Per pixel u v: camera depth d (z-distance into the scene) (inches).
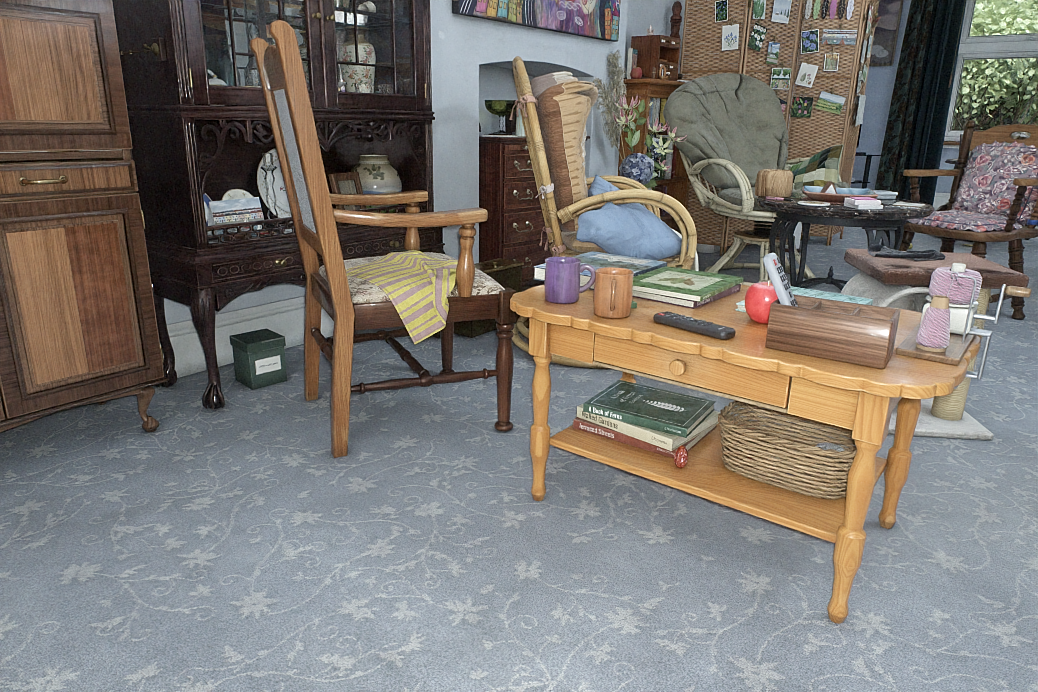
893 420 86.60
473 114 119.40
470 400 92.89
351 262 85.46
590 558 59.97
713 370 54.26
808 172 161.45
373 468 74.57
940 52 268.23
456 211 74.30
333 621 51.98
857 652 49.85
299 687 45.95
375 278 76.76
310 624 51.63
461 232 74.91
